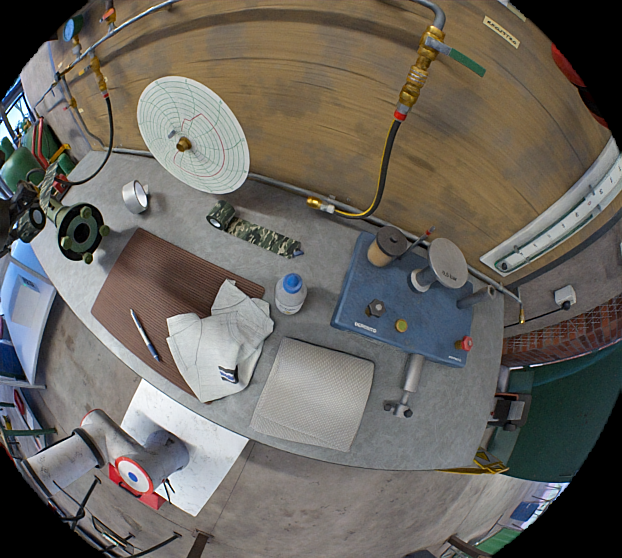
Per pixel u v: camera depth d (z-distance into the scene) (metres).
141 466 0.241
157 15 0.110
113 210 0.480
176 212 0.491
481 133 0.204
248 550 0.525
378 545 0.557
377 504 0.790
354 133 0.327
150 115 0.253
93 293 0.384
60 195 0.481
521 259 0.336
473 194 0.310
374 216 0.487
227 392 0.344
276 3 0.126
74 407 0.775
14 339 0.590
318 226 0.508
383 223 0.484
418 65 0.145
